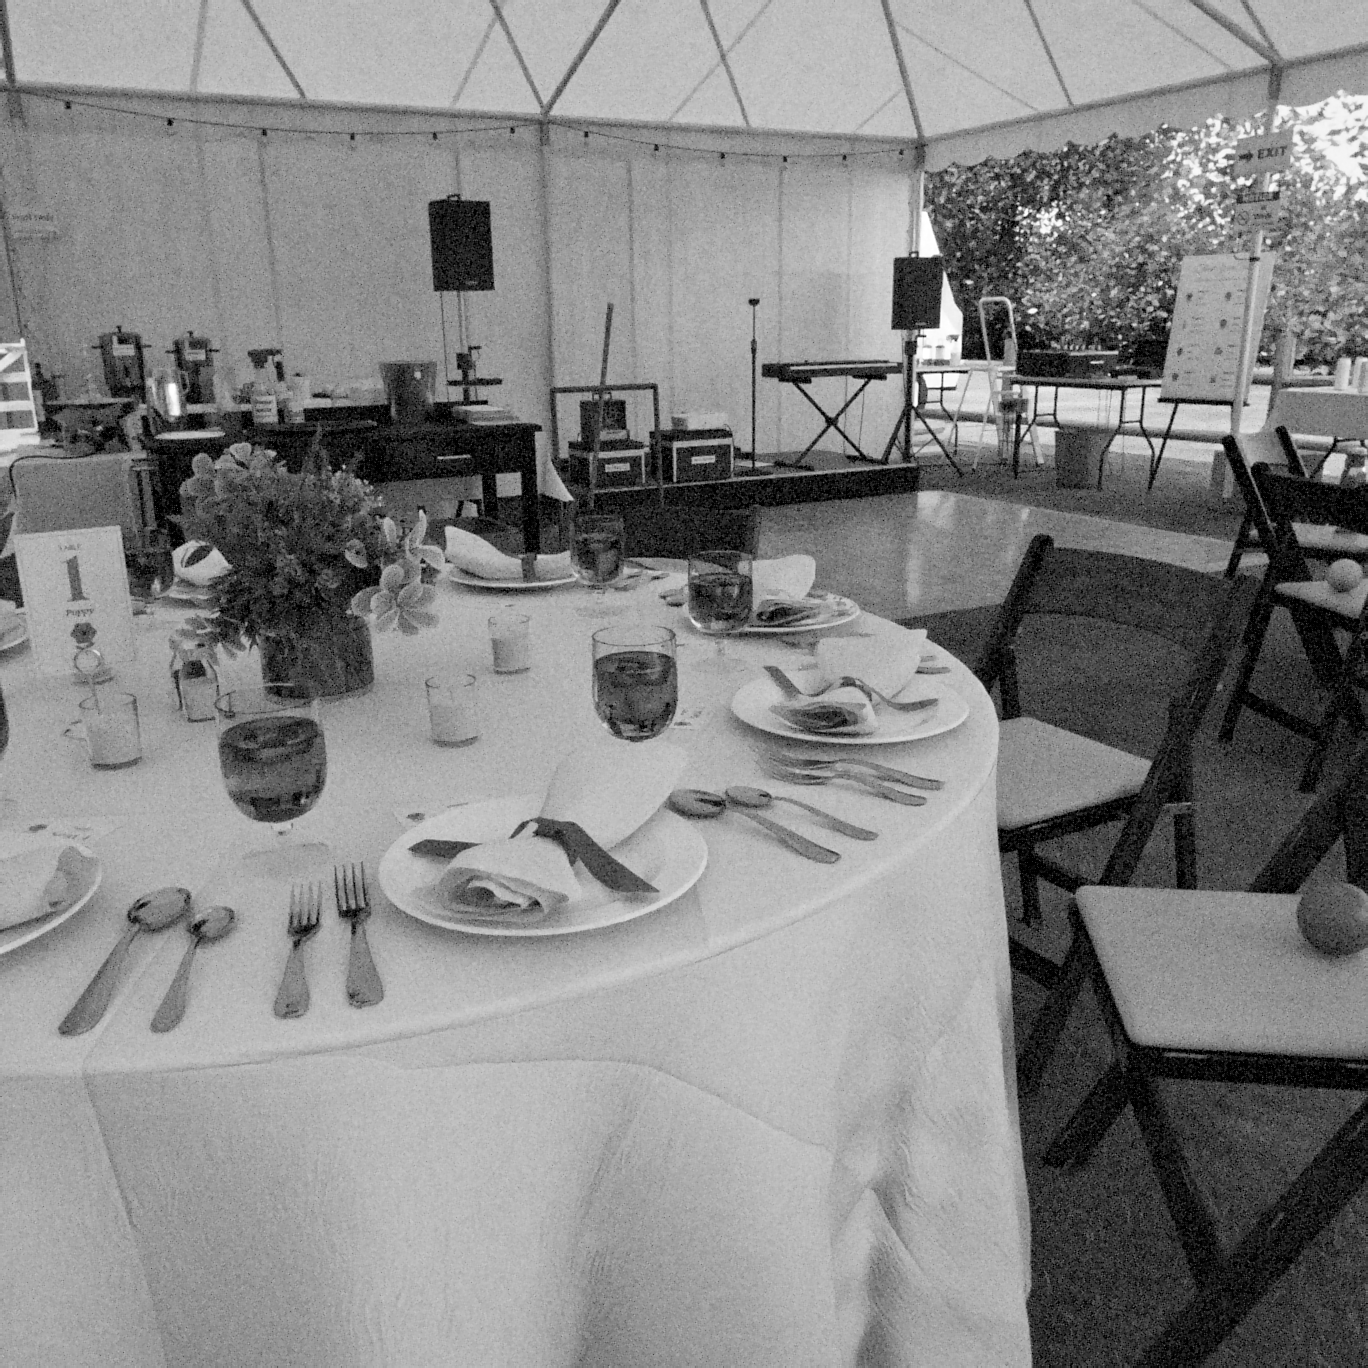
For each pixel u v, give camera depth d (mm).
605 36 7052
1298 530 4043
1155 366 8310
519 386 8222
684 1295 916
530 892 808
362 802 1091
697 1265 902
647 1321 936
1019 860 2368
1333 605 3050
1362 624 2945
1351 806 1510
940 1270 1159
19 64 6384
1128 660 4246
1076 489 8392
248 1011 761
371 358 7725
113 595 1278
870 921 956
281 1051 727
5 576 6027
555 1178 821
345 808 1078
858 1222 1080
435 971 805
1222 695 3846
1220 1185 1693
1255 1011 1276
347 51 6757
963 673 1454
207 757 1212
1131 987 1328
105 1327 783
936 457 10377
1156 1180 1705
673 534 2685
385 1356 766
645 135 8178
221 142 7036
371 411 4325
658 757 1010
